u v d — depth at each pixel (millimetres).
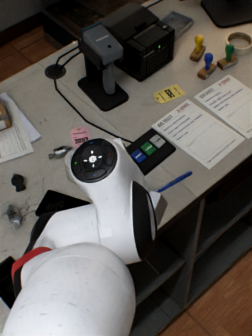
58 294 422
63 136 1405
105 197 705
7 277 1133
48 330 396
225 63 1552
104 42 1343
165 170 1331
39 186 1302
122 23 1496
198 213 1447
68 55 1614
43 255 564
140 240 710
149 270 1666
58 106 1476
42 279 451
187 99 1485
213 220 1804
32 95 1505
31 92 1513
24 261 600
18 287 566
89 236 714
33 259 580
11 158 1347
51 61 1597
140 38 1474
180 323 2010
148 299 1966
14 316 416
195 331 1989
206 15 1733
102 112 1459
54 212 762
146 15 1524
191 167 1334
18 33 3098
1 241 1205
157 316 1924
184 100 1485
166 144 1361
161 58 1533
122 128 1421
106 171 702
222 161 1345
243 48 1588
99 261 491
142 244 713
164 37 1482
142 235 711
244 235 2134
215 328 1996
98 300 433
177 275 1805
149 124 1429
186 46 1634
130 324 480
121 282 487
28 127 1415
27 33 3138
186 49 1625
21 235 1214
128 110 1463
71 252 502
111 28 1480
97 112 1460
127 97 1479
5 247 1195
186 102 1478
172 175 1319
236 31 1640
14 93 1511
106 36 1355
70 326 398
